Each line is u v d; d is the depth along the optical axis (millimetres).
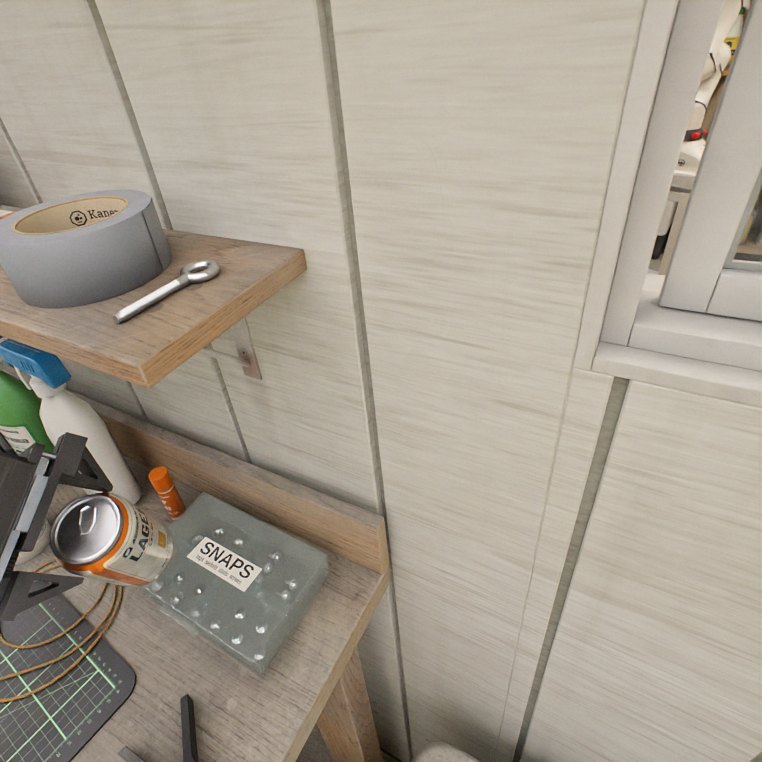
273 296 448
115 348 299
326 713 748
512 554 494
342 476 565
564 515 426
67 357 326
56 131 464
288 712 471
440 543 546
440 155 301
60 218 394
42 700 498
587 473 388
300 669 501
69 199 399
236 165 382
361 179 337
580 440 372
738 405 300
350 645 531
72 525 398
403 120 300
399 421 462
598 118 251
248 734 460
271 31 308
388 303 388
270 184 377
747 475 323
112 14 359
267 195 385
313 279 412
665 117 254
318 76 310
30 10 395
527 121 267
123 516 406
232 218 417
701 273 310
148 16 345
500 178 292
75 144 462
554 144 267
